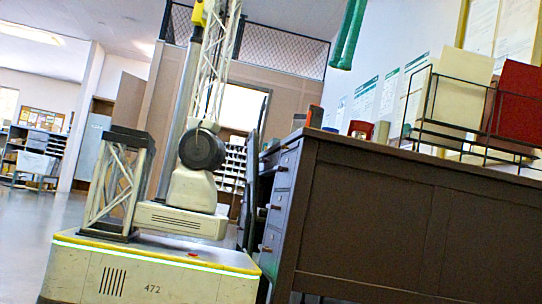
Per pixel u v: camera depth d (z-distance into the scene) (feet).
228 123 34.690
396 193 5.584
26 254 8.203
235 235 22.856
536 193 5.846
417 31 12.513
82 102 30.684
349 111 17.192
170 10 21.414
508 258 5.763
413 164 5.611
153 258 4.740
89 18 26.780
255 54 27.284
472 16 9.696
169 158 6.210
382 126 13.007
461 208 5.704
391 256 5.528
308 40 23.462
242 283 4.866
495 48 8.608
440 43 11.018
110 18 26.069
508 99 5.908
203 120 5.571
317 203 5.425
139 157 5.108
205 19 6.566
